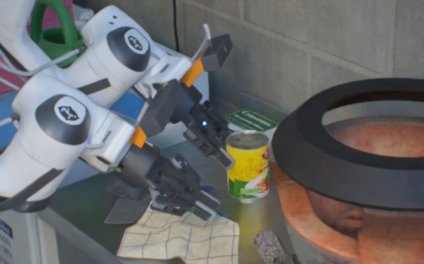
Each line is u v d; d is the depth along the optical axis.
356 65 1.931
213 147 1.854
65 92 1.654
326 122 2.046
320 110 1.522
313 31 1.995
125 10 2.498
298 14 2.014
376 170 1.364
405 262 1.392
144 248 1.763
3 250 2.156
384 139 1.651
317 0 1.960
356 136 1.644
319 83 2.027
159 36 2.417
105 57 1.756
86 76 1.773
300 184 1.412
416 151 1.645
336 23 1.938
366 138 1.648
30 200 1.608
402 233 1.358
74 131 1.570
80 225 1.862
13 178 1.590
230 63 2.234
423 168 1.359
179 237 1.765
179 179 1.713
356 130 1.643
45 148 1.561
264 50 2.129
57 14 2.097
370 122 1.652
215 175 2.007
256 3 2.104
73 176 2.047
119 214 1.886
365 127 1.646
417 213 1.343
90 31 1.828
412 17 1.786
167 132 2.161
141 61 1.775
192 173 1.739
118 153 1.614
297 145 1.448
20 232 2.059
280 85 2.123
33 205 1.614
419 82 1.597
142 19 2.452
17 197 1.590
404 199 1.346
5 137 2.098
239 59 2.204
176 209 1.689
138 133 1.658
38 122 1.560
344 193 1.369
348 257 1.418
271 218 1.862
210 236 1.757
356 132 1.644
